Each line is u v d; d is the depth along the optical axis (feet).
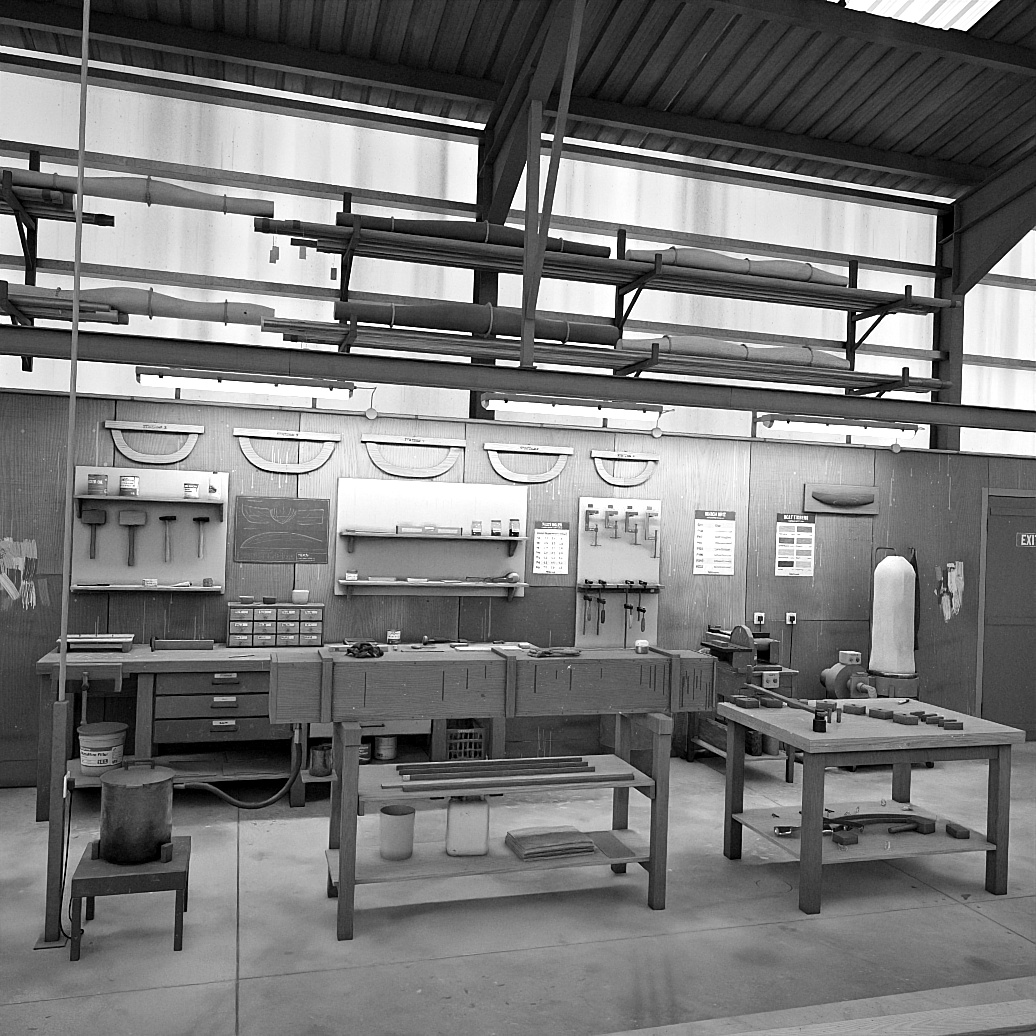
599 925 13.116
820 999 11.259
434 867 13.164
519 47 19.484
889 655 22.697
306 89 20.821
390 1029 10.278
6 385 19.135
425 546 20.824
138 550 19.097
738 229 23.957
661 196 23.318
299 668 12.592
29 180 17.448
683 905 13.908
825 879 15.144
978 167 24.305
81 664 16.381
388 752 19.225
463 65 20.128
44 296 17.587
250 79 20.439
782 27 19.058
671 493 22.646
